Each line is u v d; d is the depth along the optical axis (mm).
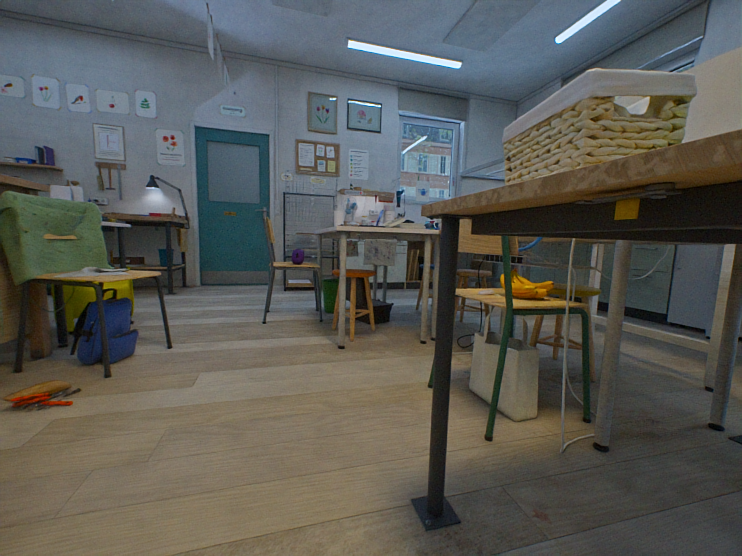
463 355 1923
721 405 1194
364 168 4787
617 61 3758
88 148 3881
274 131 4402
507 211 578
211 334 2201
